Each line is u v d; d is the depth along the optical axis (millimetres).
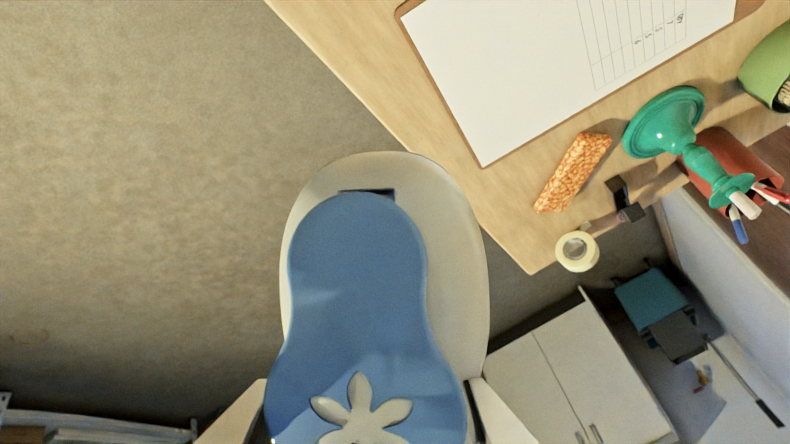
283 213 1747
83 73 1201
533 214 659
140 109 1312
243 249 1822
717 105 604
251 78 1340
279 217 1755
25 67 1157
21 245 1519
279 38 1282
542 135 546
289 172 1618
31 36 1115
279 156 1558
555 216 679
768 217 1233
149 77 1257
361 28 396
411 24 402
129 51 1195
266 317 2185
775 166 1032
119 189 1475
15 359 1899
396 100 457
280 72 1352
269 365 2502
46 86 1199
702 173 539
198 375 2372
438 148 518
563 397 2651
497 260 2410
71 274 1665
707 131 628
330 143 1579
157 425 2469
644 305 2742
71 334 1887
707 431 2739
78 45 1153
